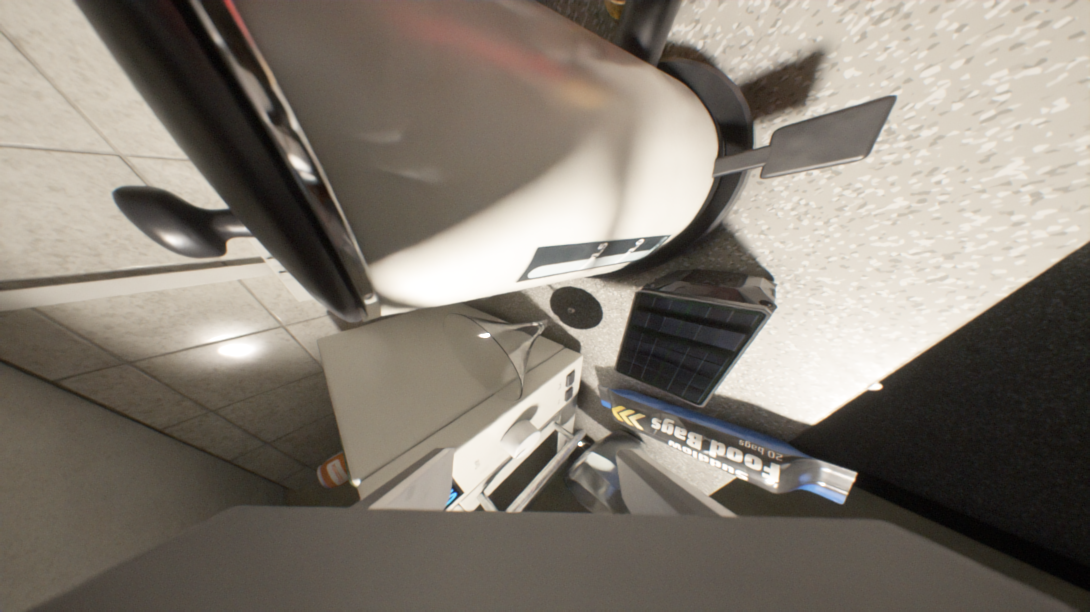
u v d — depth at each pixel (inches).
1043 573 23.44
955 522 27.30
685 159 3.66
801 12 3.88
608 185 2.79
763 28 4.20
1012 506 25.18
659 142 3.09
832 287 5.11
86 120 8.65
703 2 4.50
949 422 25.41
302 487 20.76
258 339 14.45
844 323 5.25
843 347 5.44
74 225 9.23
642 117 2.78
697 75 4.51
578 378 12.36
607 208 3.04
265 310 14.13
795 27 3.98
